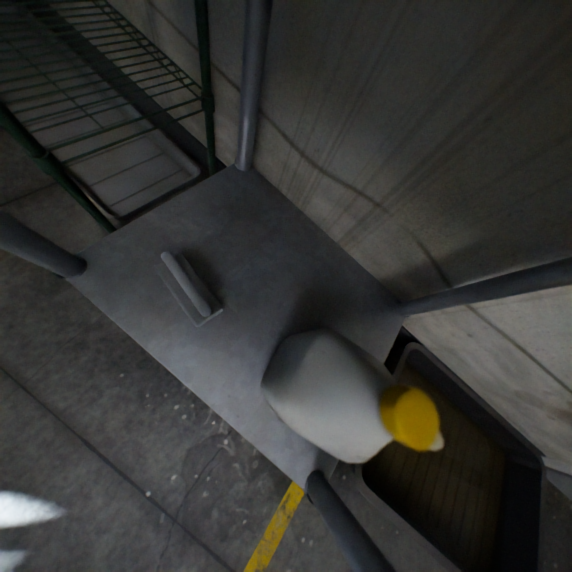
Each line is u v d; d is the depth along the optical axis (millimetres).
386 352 507
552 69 230
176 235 442
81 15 475
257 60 346
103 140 705
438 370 690
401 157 376
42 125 659
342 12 297
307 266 518
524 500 656
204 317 371
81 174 647
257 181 557
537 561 569
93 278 371
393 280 598
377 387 189
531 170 290
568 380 476
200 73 517
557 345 436
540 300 397
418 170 373
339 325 492
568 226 306
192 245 445
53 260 312
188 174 764
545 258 348
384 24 281
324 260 540
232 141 612
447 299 436
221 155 688
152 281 399
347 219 549
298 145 487
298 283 495
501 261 392
